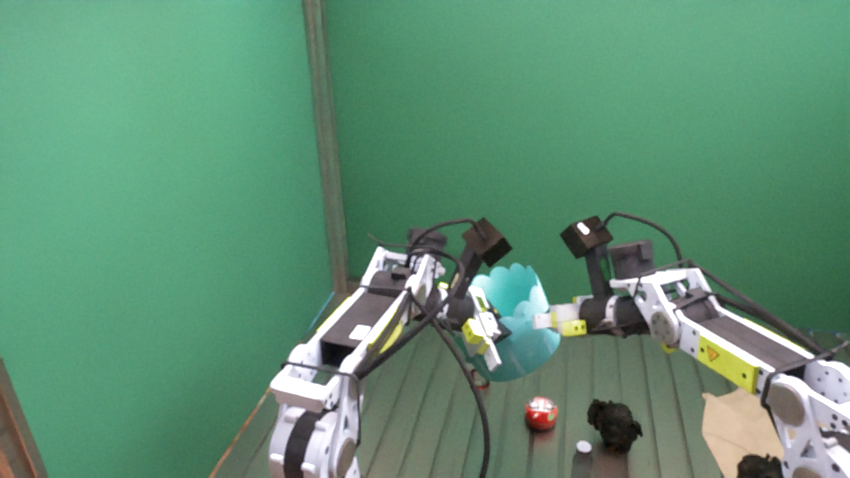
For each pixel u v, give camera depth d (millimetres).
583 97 1450
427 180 1624
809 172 1417
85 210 836
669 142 1453
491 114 1513
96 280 866
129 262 930
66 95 790
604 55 1400
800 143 1394
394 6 1450
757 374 691
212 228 1146
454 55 1470
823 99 1346
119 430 936
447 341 774
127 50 893
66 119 793
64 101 788
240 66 1201
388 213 1690
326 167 1633
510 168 1562
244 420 1324
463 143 1559
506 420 1334
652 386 1401
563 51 1415
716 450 1226
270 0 1299
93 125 839
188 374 1105
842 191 1419
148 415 1002
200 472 1168
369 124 1590
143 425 991
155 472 1031
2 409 694
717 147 1435
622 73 1409
